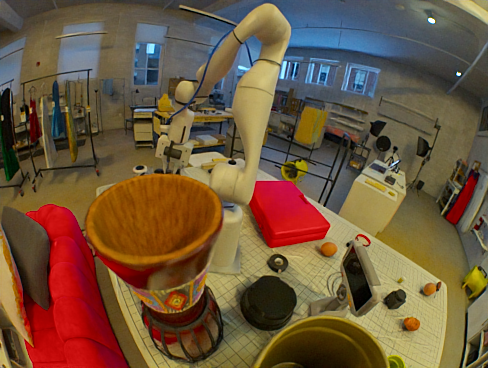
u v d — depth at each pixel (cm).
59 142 326.6
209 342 26.5
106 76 380.6
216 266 53.0
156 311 18.9
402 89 457.6
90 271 85.9
